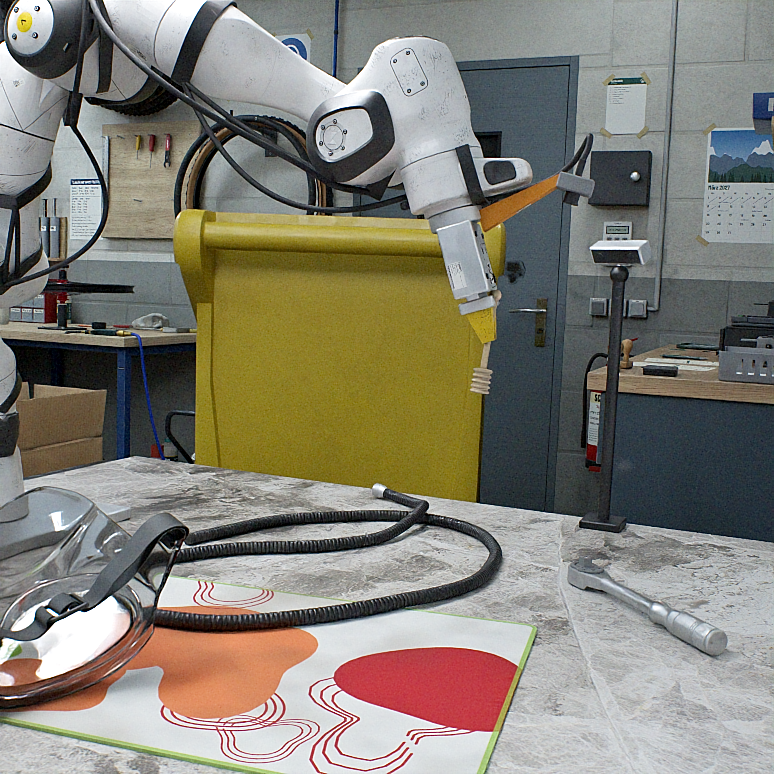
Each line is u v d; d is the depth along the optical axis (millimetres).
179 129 4309
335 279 2435
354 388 2467
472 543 1288
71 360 4719
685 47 3460
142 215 4428
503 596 1068
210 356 2457
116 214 4487
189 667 828
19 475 1275
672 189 3522
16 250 1207
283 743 697
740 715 778
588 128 3625
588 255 3666
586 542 1316
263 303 2453
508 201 959
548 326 3755
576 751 708
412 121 942
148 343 3861
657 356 2782
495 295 982
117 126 4445
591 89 3608
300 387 2475
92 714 729
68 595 779
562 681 837
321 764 668
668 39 3481
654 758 701
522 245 3769
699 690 827
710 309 3503
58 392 2032
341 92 987
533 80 3697
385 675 829
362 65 3972
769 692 827
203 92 1082
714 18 3411
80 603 765
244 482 1621
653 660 893
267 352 2468
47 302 4592
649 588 1116
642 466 2090
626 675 855
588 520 1395
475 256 946
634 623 994
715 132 3443
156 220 4399
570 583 1125
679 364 2479
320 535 1298
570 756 700
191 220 2297
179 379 4469
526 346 3797
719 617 1021
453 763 677
